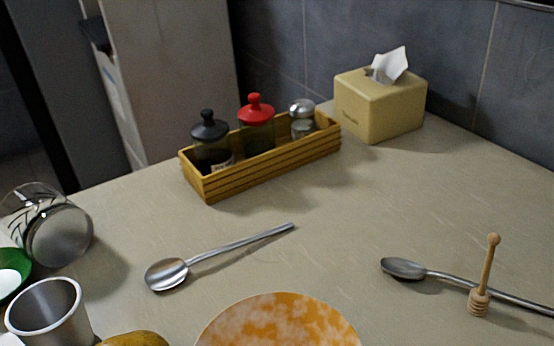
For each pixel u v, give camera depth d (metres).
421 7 0.799
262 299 0.466
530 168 0.703
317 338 0.457
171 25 1.282
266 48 1.329
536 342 0.472
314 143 0.743
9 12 1.434
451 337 0.484
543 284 0.529
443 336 0.485
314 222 0.642
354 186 0.701
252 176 0.706
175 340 0.506
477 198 0.657
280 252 0.600
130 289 0.570
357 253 0.589
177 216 0.676
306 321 0.462
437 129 0.813
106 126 1.757
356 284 0.549
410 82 0.772
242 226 0.647
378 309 0.518
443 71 0.808
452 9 0.747
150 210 0.692
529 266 0.551
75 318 0.464
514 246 0.579
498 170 0.705
